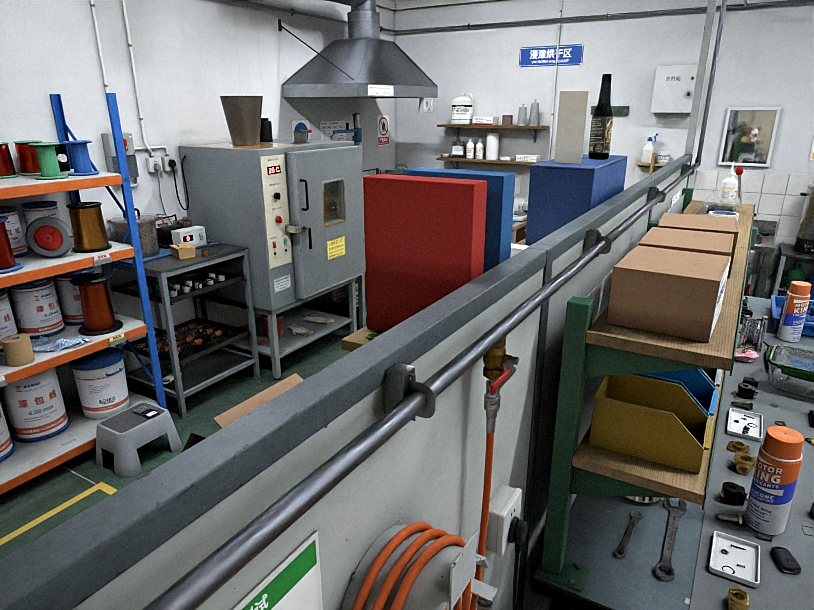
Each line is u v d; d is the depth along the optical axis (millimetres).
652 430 1071
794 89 4065
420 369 662
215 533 418
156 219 3321
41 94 2929
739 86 4225
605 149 1652
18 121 2860
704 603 1141
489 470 838
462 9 5102
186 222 3600
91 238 2850
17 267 2553
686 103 4324
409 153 5794
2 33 2737
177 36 3532
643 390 1186
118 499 372
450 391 749
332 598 579
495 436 944
